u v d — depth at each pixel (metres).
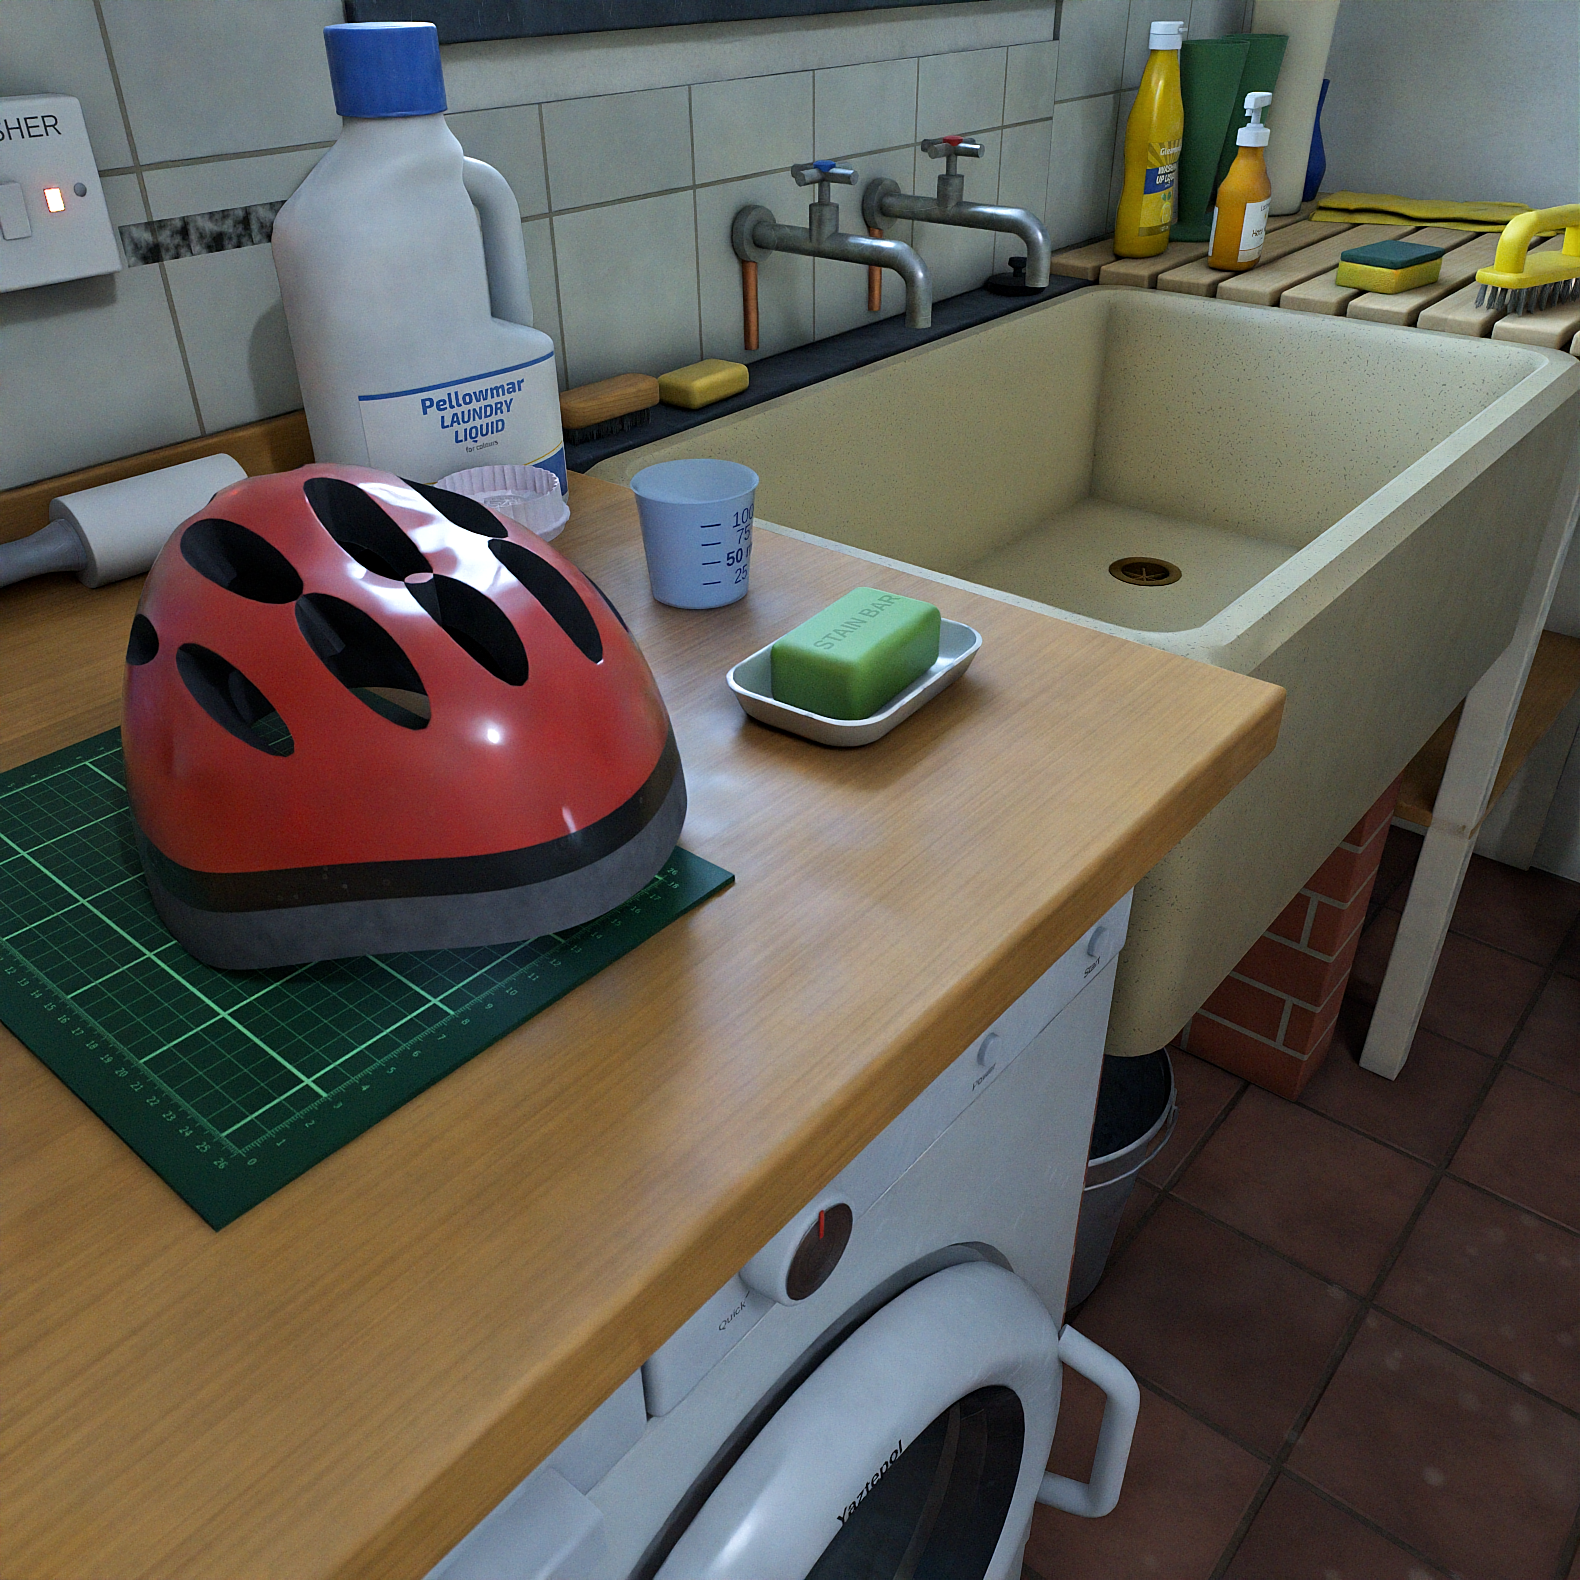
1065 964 0.693
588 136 0.986
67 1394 0.345
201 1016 0.461
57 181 0.702
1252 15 1.619
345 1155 0.412
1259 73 1.547
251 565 0.508
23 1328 0.362
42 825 0.561
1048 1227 0.841
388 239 0.706
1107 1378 0.777
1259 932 0.939
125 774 0.494
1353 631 0.862
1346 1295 1.421
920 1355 0.633
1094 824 0.558
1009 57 1.345
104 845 0.548
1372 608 0.879
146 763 0.467
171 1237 0.386
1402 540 0.880
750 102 1.098
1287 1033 1.612
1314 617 0.786
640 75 1.015
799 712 0.601
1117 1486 0.820
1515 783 2.002
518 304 0.807
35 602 0.756
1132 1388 0.779
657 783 0.472
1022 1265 0.825
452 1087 0.435
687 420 1.071
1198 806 0.609
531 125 0.946
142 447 0.813
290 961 0.453
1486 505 1.035
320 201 0.701
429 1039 0.450
